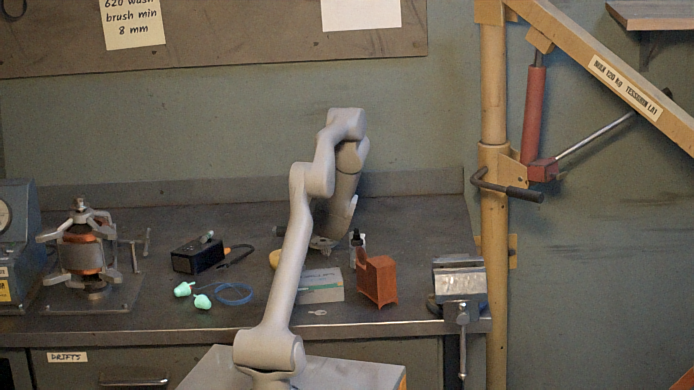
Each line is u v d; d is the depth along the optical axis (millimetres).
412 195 2772
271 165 2770
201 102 2706
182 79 2683
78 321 2176
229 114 2719
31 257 2310
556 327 2954
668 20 2399
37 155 2750
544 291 2913
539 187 2802
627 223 2843
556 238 2856
